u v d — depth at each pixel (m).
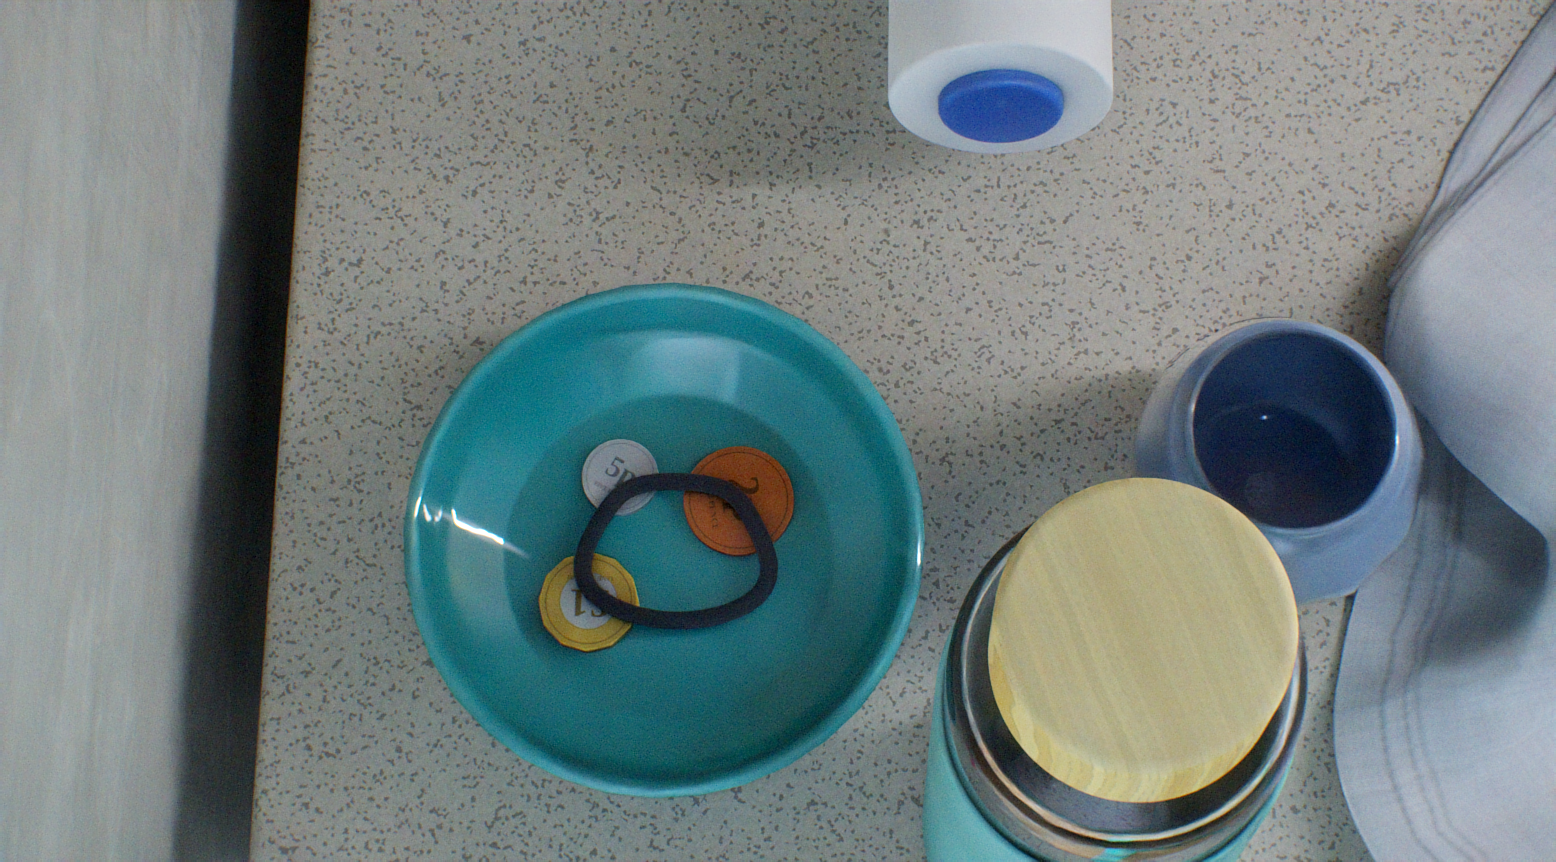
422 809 0.819
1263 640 0.601
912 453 0.840
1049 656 0.601
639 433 0.836
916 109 0.822
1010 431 0.841
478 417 0.825
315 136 0.863
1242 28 0.867
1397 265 0.849
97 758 0.750
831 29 0.869
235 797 0.910
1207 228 0.854
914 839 0.815
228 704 0.897
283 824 0.818
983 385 0.844
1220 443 0.839
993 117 0.817
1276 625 0.602
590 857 0.815
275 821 0.818
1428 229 0.842
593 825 0.817
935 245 0.853
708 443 0.835
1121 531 0.606
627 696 0.819
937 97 0.817
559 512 0.831
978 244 0.853
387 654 0.828
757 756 0.801
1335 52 0.865
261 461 0.936
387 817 0.818
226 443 0.886
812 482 0.832
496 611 0.822
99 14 0.736
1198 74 0.864
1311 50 0.865
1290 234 0.853
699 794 0.793
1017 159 0.859
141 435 0.786
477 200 0.858
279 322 0.958
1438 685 0.806
